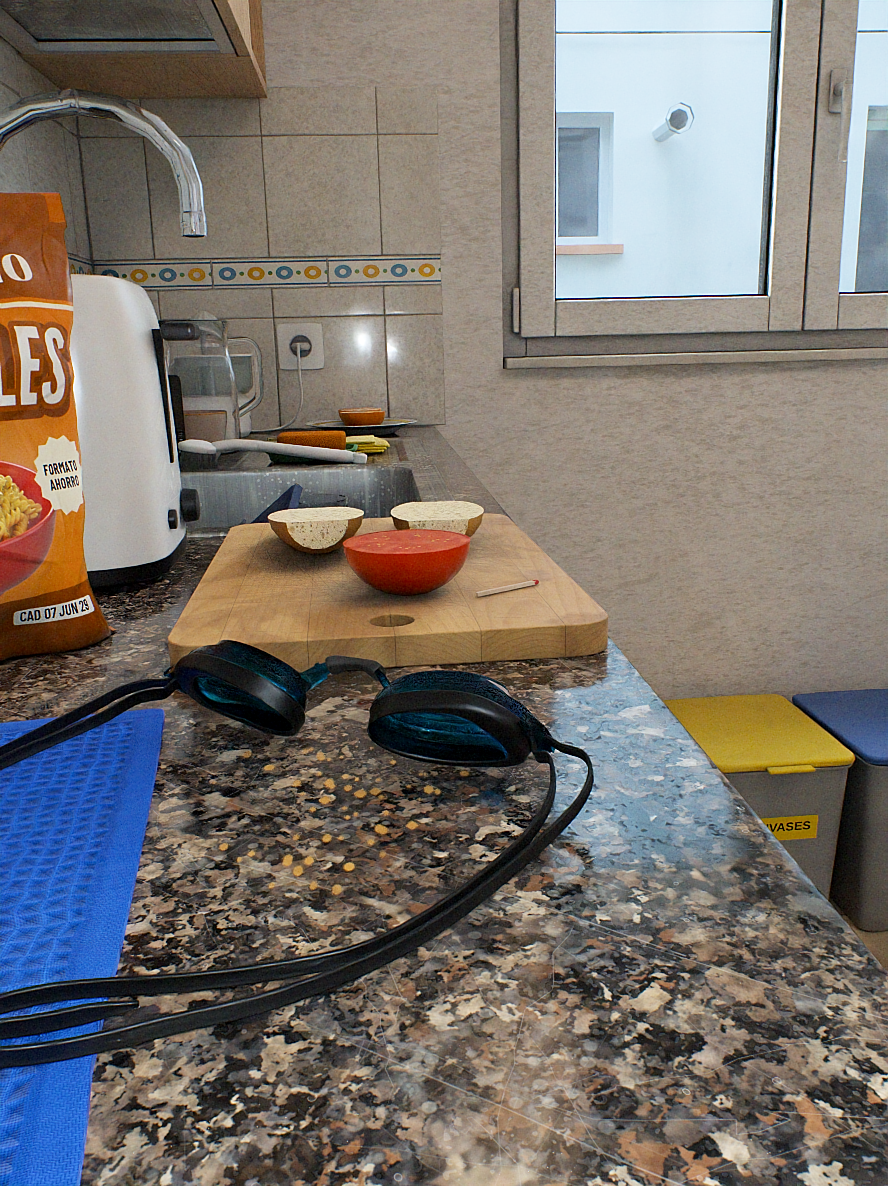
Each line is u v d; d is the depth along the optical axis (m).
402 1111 0.189
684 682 1.994
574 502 1.884
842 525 1.939
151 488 0.609
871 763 1.663
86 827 0.300
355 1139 0.183
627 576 1.929
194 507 0.689
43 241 0.462
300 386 1.720
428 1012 0.217
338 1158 0.179
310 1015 0.217
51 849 0.288
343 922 0.252
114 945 0.240
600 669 0.442
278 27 1.645
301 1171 0.176
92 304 0.566
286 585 0.547
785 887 0.263
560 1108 0.189
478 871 0.275
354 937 0.246
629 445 1.866
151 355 0.623
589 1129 0.184
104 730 0.377
